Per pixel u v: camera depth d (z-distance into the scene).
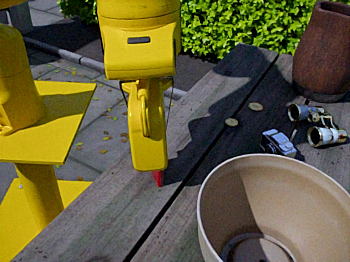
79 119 0.853
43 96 0.930
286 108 0.633
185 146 0.532
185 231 0.405
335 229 0.342
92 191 0.449
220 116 0.603
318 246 0.357
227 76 0.725
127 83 0.377
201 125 0.578
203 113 0.608
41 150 0.753
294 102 0.651
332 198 0.345
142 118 0.297
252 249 0.373
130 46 0.298
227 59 0.793
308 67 0.622
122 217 0.418
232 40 2.137
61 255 0.372
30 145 0.765
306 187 0.368
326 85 0.620
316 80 0.622
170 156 0.511
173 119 0.589
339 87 0.622
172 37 0.308
